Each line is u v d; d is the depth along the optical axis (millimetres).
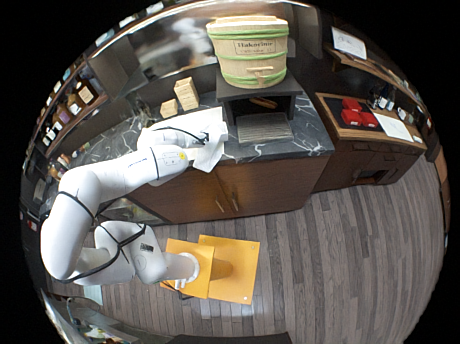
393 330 836
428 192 1247
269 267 1409
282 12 350
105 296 1490
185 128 812
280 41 377
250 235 1521
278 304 1293
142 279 400
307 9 220
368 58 464
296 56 651
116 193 312
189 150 756
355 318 1095
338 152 930
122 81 610
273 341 1025
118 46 398
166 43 521
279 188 1025
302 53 637
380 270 1194
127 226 409
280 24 297
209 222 1612
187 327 1312
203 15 385
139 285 1497
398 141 711
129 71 615
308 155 704
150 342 1173
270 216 1550
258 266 1426
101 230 340
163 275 431
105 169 277
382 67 457
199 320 1327
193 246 724
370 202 1430
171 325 1330
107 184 281
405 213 1294
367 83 703
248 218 1573
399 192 1386
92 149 952
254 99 778
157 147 359
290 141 700
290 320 1226
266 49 402
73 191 174
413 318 695
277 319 1248
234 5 326
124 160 320
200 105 862
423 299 732
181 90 731
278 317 1253
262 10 358
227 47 412
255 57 433
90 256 263
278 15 381
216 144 688
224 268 1119
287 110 719
